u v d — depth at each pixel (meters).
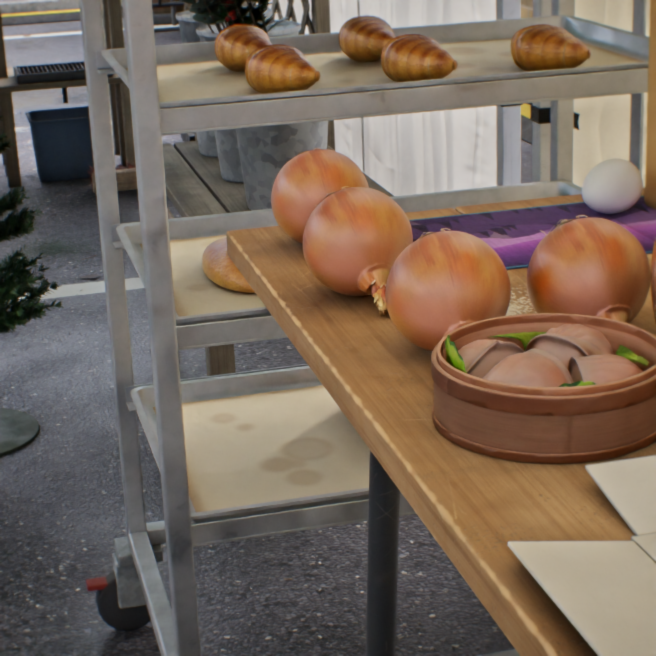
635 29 1.791
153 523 2.090
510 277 1.094
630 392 0.775
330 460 1.784
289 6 3.448
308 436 1.856
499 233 1.206
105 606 2.090
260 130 2.553
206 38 2.763
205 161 3.042
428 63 1.584
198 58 1.863
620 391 0.771
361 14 3.354
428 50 1.589
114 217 1.929
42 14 8.949
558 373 0.792
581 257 0.919
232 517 1.629
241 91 1.637
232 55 1.733
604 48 1.827
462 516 0.725
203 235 1.927
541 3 2.246
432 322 0.908
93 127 1.888
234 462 1.790
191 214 2.631
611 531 0.704
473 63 1.755
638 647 0.588
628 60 1.729
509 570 0.671
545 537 0.700
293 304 1.055
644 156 2.076
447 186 2.898
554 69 1.564
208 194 2.769
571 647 0.608
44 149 4.802
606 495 0.725
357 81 1.668
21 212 2.715
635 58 1.740
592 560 0.663
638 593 0.636
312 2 3.283
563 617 0.630
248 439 1.855
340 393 0.913
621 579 0.647
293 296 1.072
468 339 0.871
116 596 2.089
